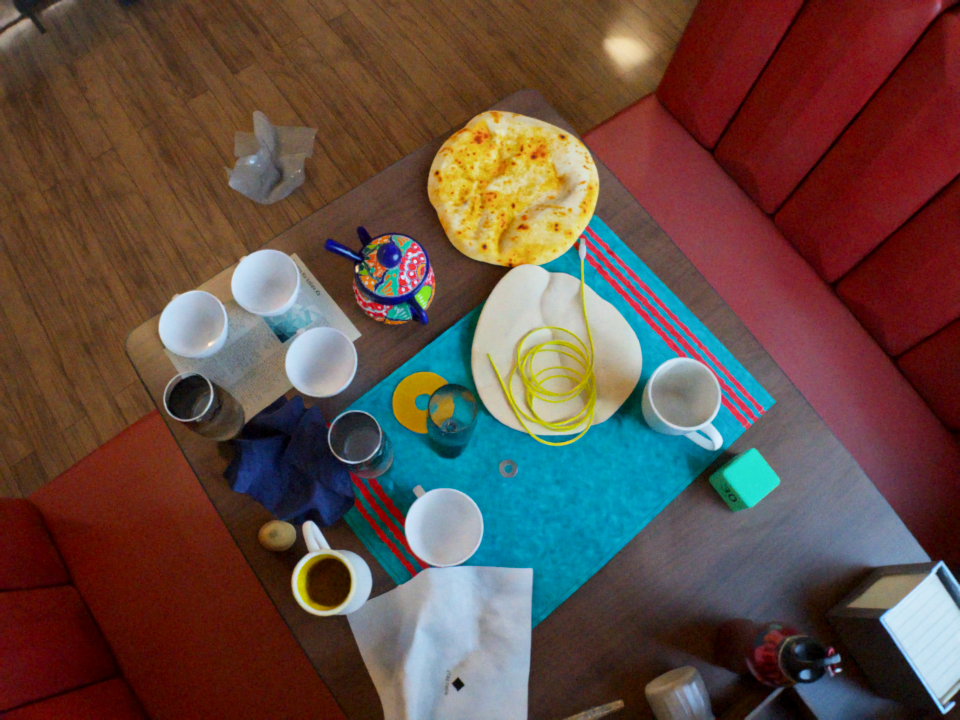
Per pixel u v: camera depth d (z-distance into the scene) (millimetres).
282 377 990
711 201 1401
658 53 2064
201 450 960
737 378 984
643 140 1444
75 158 1967
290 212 1906
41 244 1885
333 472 923
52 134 1994
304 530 803
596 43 2074
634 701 865
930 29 910
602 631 891
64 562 1206
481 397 965
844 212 1205
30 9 2020
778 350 1306
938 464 1244
